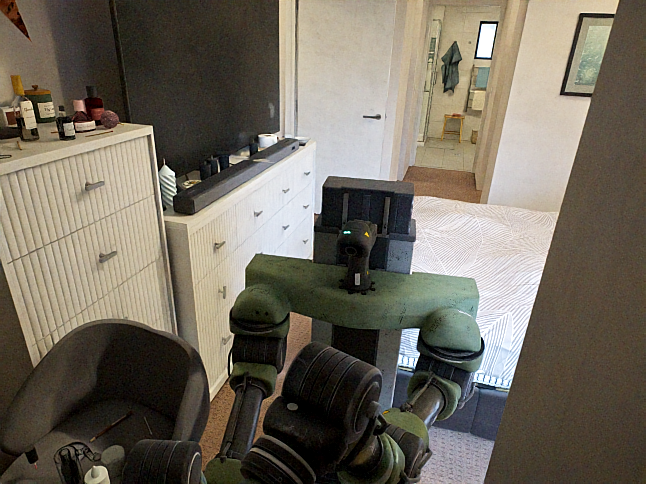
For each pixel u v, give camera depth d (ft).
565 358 1.195
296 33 12.474
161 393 3.924
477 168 18.775
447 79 25.291
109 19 5.786
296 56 12.724
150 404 3.962
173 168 6.022
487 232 8.188
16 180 3.345
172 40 5.587
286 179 8.416
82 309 4.196
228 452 2.755
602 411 0.921
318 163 13.645
